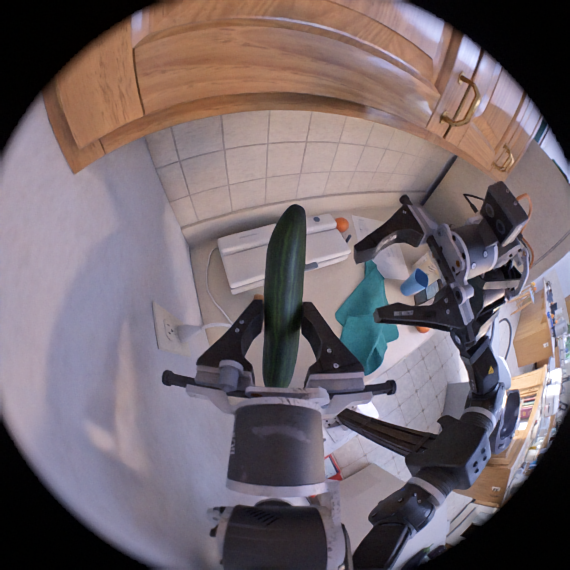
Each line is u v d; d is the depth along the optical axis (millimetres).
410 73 66
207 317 499
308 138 406
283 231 162
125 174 179
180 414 176
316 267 532
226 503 124
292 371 185
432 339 1473
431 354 1404
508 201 61
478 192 514
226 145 354
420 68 59
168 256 350
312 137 405
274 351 172
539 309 1166
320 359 129
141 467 68
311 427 82
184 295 399
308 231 570
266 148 401
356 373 119
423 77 69
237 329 149
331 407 106
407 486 151
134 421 95
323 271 597
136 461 68
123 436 73
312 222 576
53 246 59
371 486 671
